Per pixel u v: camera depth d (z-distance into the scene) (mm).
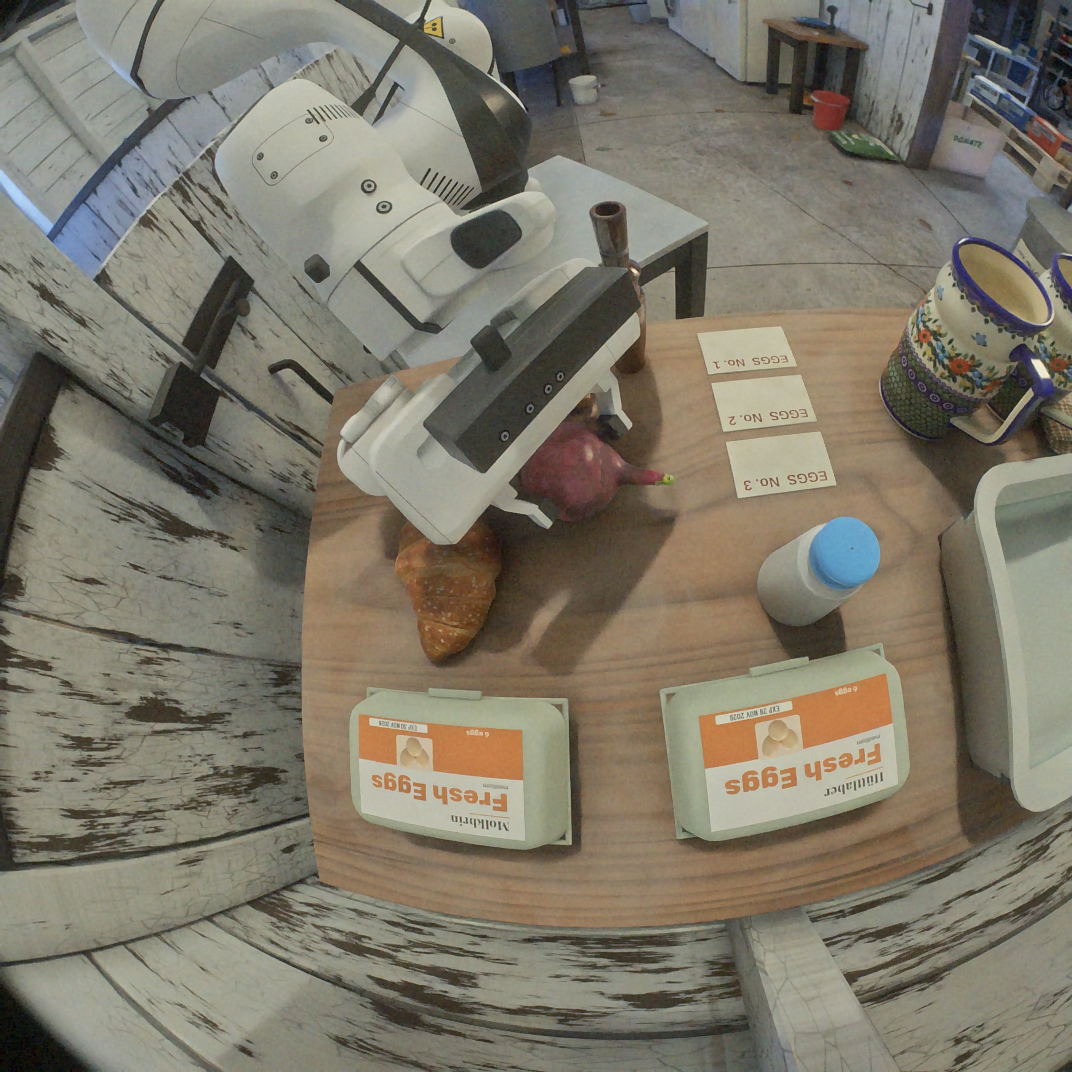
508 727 244
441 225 190
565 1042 172
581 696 309
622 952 307
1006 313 181
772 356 380
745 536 330
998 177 1631
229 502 477
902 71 1282
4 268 121
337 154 150
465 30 248
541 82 2716
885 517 314
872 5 1107
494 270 599
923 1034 86
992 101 1545
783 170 1755
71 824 147
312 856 440
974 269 228
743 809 205
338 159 151
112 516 296
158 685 316
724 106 2121
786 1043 94
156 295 321
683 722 232
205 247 384
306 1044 115
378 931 321
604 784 283
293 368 536
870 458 332
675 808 241
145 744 274
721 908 231
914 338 271
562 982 258
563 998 232
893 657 276
